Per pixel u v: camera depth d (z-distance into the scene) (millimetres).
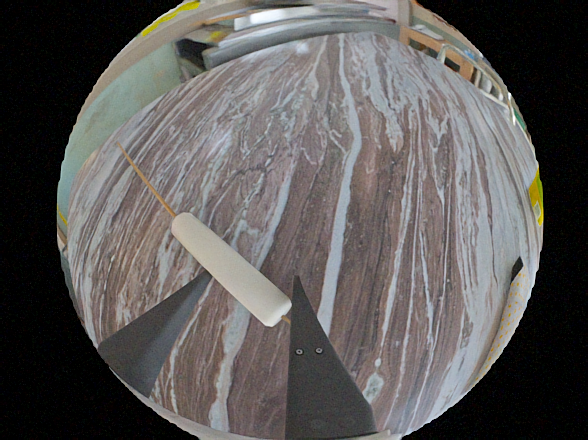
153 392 105
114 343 54
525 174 208
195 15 507
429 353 124
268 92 276
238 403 113
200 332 140
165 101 297
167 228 182
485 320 127
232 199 193
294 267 163
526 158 230
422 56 389
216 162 216
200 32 488
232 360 130
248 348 135
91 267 160
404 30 1006
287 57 341
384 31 551
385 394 113
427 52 1248
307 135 229
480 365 103
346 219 181
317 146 220
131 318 140
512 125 282
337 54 348
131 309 144
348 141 223
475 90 328
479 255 158
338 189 195
